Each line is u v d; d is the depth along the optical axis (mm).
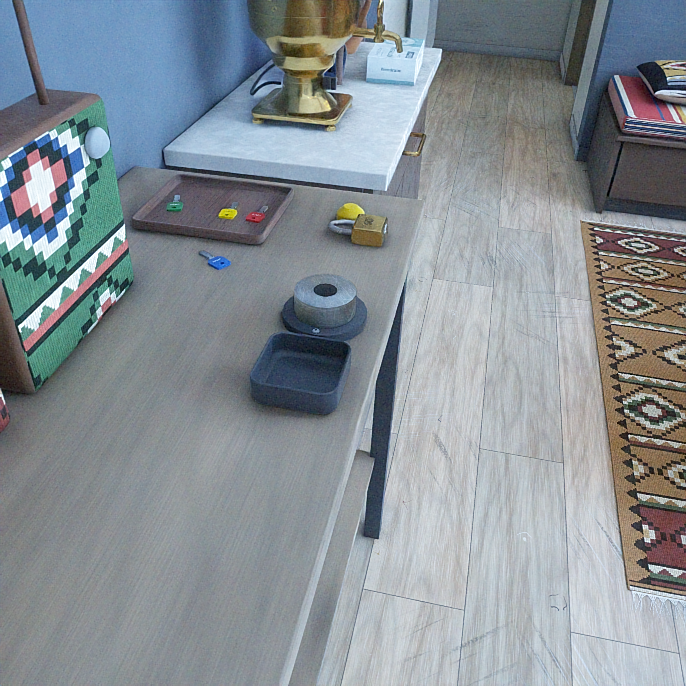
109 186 748
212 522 562
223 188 1076
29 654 465
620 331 2198
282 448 632
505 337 2160
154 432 644
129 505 573
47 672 456
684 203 2796
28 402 672
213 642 478
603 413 1885
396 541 1524
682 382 1997
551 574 1464
